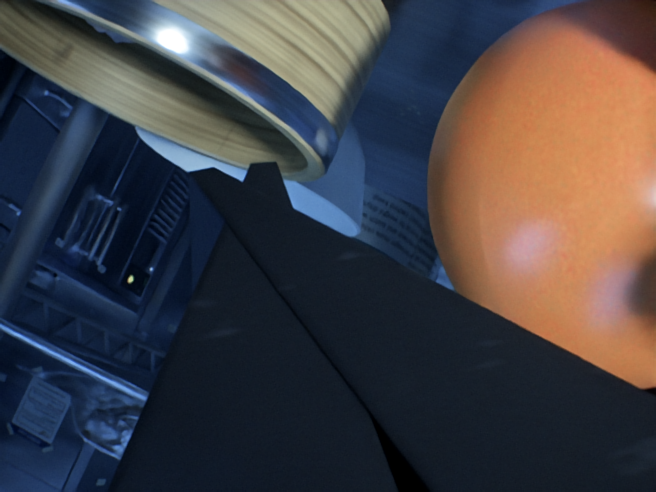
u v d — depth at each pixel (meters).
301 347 0.051
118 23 0.336
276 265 0.058
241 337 0.052
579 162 0.250
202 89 0.480
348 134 0.521
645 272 0.251
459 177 0.273
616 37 0.259
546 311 0.265
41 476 4.953
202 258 0.069
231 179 0.066
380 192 1.364
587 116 0.252
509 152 0.261
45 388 5.030
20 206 3.417
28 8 0.448
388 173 0.668
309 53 0.365
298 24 0.359
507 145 0.261
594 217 0.250
